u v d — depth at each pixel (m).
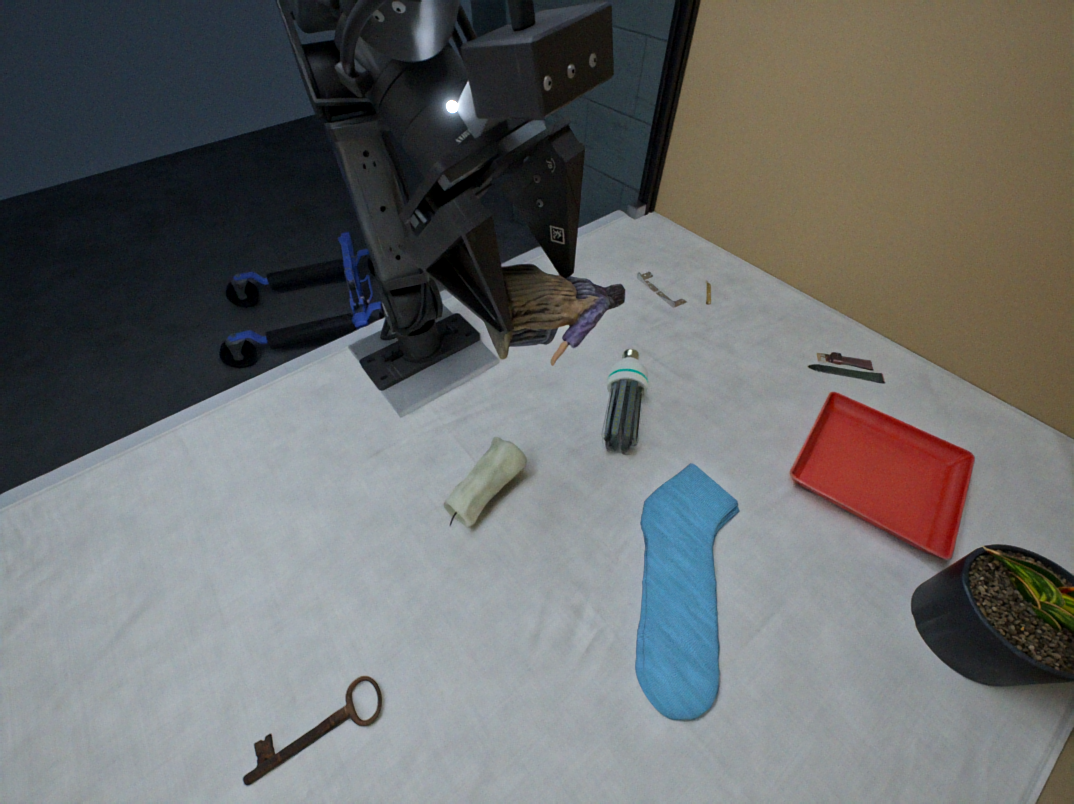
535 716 0.456
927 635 0.483
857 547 0.554
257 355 1.856
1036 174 0.549
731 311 0.821
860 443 0.634
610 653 0.489
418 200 0.291
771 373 0.728
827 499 0.576
